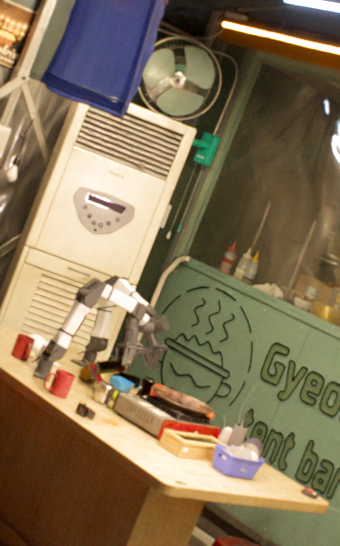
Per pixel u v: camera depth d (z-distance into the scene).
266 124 7.140
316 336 5.757
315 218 7.018
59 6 6.106
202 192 6.550
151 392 5.382
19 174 7.935
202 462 4.524
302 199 7.541
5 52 5.975
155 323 5.367
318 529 5.485
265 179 7.277
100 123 5.893
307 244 7.034
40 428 5.030
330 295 7.397
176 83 6.223
